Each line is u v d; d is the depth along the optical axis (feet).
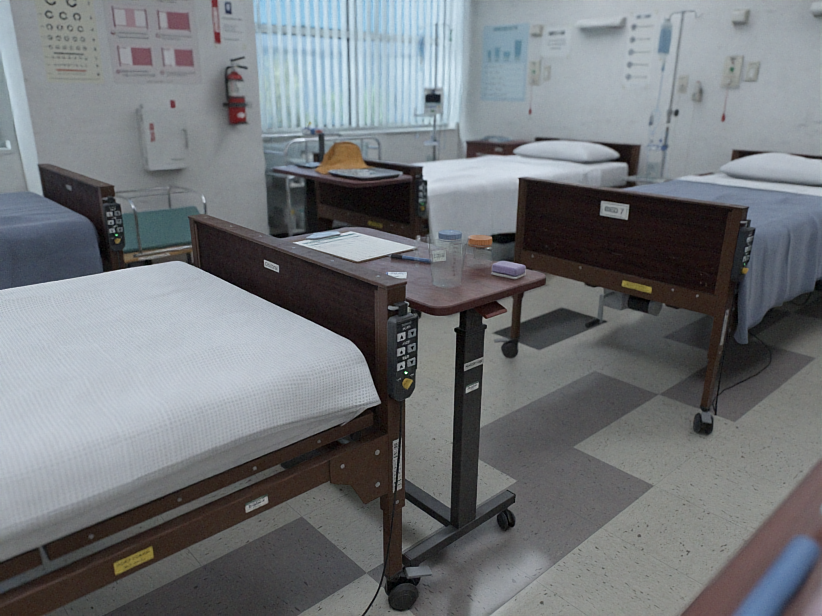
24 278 7.517
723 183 11.195
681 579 5.341
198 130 12.821
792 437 7.548
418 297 4.461
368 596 5.127
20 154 11.930
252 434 3.608
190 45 12.302
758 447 7.328
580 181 13.680
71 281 5.396
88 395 3.425
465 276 4.968
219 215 13.576
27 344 4.104
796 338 10.566
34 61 10.668
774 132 13.108
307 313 4.943
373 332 4.344
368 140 17.349
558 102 16.727
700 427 7.509
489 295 4.554
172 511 6.120
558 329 10.843
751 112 13.348
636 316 11.504
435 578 5.322
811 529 1.894
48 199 9.280
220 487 3.676
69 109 11.190
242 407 3.562
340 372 4.012
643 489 6.536
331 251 5.612
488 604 5.061
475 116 18.920
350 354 4.100
